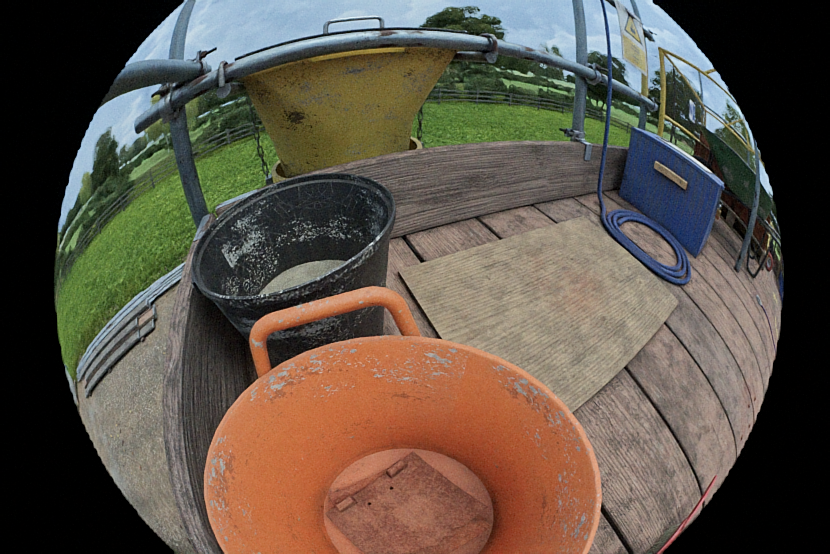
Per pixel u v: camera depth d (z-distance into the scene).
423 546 0.241
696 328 0.506
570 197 1.015
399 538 0.253
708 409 0.319
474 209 0.856
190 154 0.449
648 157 0.834
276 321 0.217
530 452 0.243
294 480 0.269
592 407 0.421
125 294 4.179
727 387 0.329
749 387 0.261
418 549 0.238
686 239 0.773
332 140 0.686
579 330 0.539
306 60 0.467
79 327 3.003
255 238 0.493
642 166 0.886
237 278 0.458
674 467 0.262
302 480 0.284
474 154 0.736
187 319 0.300
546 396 0.213
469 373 0.264
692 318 0.534
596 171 0.989
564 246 0.751
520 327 0.555
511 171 0.822
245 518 0.153
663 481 0.252
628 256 0.722
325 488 0.331
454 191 0.787
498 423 0.276
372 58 0.536
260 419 0.227
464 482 0.350
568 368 0.477
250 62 0.350
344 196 0.507
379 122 0.695
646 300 0.586
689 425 0.318
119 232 7.338
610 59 0.593
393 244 0.784
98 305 3.850
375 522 0.275
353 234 0.541
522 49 0.543
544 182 0.906
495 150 0.752
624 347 0.493
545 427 0.220
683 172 0.680
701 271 0.685
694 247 0.738
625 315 0.557
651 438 0.337
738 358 0.371
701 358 0.433
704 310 0.547
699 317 0.532
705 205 0.620
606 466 0.328
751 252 0.829
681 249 0.763
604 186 1.074
